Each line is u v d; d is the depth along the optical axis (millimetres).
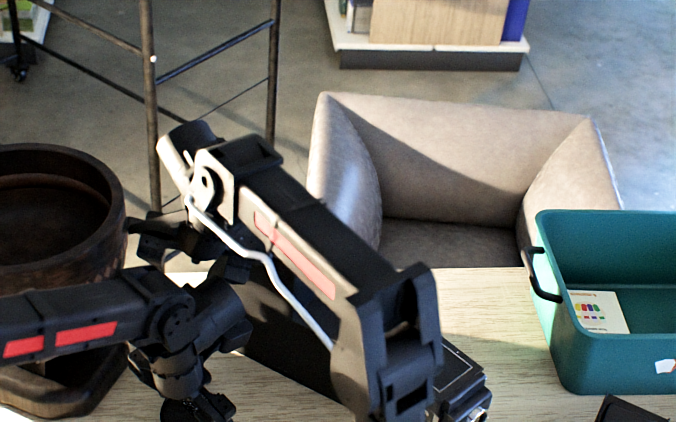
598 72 3945
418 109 2252
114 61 3672
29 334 832
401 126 2232
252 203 859
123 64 3661
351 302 748
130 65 3659
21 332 824
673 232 1414
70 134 3268
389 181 2247
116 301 914
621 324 1367
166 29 3907
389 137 2229
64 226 1201
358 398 789
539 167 2253
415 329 813
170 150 969
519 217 2238
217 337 1049
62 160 1163
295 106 3534
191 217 982
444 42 3750
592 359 1219
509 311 1402
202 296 1029
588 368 1234
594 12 4391
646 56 4094
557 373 1304
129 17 3960
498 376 1299
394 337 804
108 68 3628
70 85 3511
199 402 1092
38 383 1164
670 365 1241
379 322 757
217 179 893
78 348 891
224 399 1102
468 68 3844
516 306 1412
